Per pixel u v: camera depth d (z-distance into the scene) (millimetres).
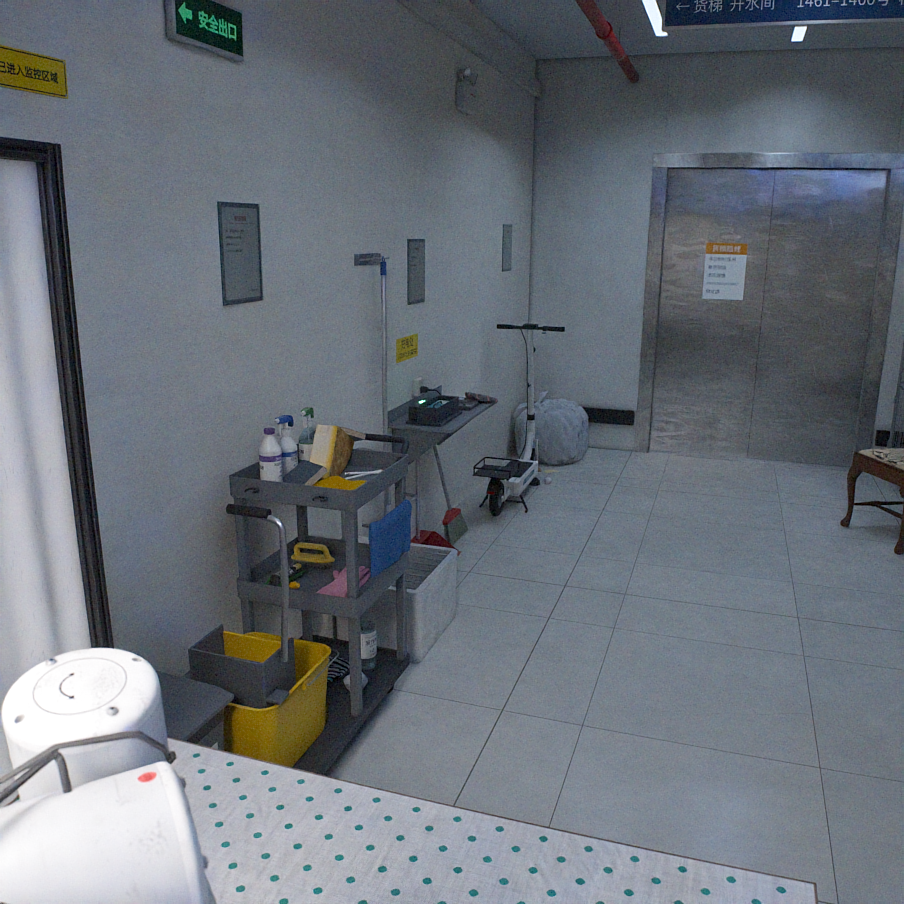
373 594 2685
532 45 5624
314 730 2541
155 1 2164
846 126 5524
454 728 2864
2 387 1278
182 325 2434
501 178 5507
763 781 2575
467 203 4872
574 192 6237
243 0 2544
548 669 3264
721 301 6175
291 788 1412
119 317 2173
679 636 3539
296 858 1249
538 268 6475
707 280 6169
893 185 5516
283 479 2699
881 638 3513
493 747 2757
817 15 3503
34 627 1389
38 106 1838
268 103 2747
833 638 3516
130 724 499
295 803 1374
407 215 4009
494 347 5734
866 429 5974
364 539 3761
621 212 6163
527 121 6019
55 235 1307
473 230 5031
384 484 2687
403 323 4096
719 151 5832
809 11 3509
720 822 2391
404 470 2847
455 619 3687
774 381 6195
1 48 1717
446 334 4735
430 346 4500
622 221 6177
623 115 5981
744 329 6171
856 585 4062
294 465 2753
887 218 5581
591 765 2662
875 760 2672
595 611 3775
